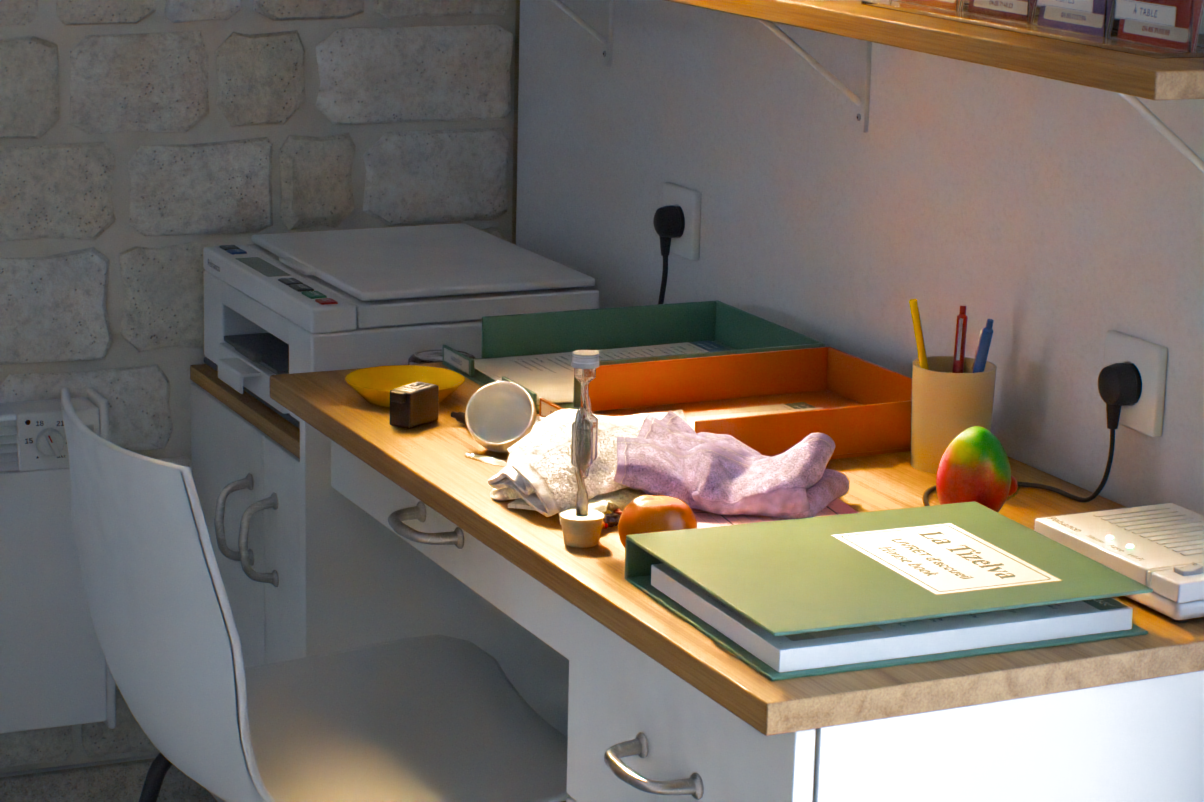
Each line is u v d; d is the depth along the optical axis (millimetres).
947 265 2719
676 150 3243
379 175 3605
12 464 3384
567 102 3515
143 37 3437
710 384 2795
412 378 2838
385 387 2825
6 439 3372
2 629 3418
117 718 3620
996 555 2156
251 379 3310
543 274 3267
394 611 2981
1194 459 2377
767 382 2824
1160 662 2060
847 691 1948
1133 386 2418
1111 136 2451
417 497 2515
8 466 3380
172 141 3487
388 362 3160
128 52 3431
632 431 2426
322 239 3468
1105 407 2474
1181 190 2363
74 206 3442
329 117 3565
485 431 2603
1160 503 2427
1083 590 2070
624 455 2375
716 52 3131
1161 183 2389
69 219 3441
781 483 2358
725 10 2621
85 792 3606
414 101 3601
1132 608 2086
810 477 2362
